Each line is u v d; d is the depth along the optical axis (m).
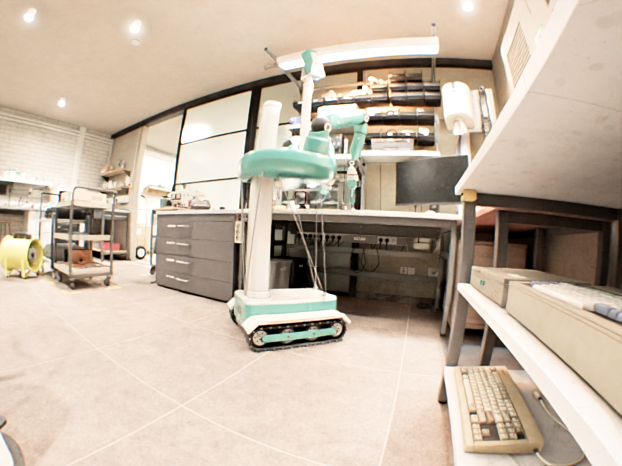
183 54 2.212
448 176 1.748
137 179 3.923
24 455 0.254
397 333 1.529
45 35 1.221
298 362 1.109
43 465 0.265
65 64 1.789
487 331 0.798
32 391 0.476
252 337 1.177
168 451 0.479
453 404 0.542
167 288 2.289
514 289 0.363
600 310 0.162
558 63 0.138
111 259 2.038
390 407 0.770
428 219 1.500
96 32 1.504
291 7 1.659
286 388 0.884
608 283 0.623
